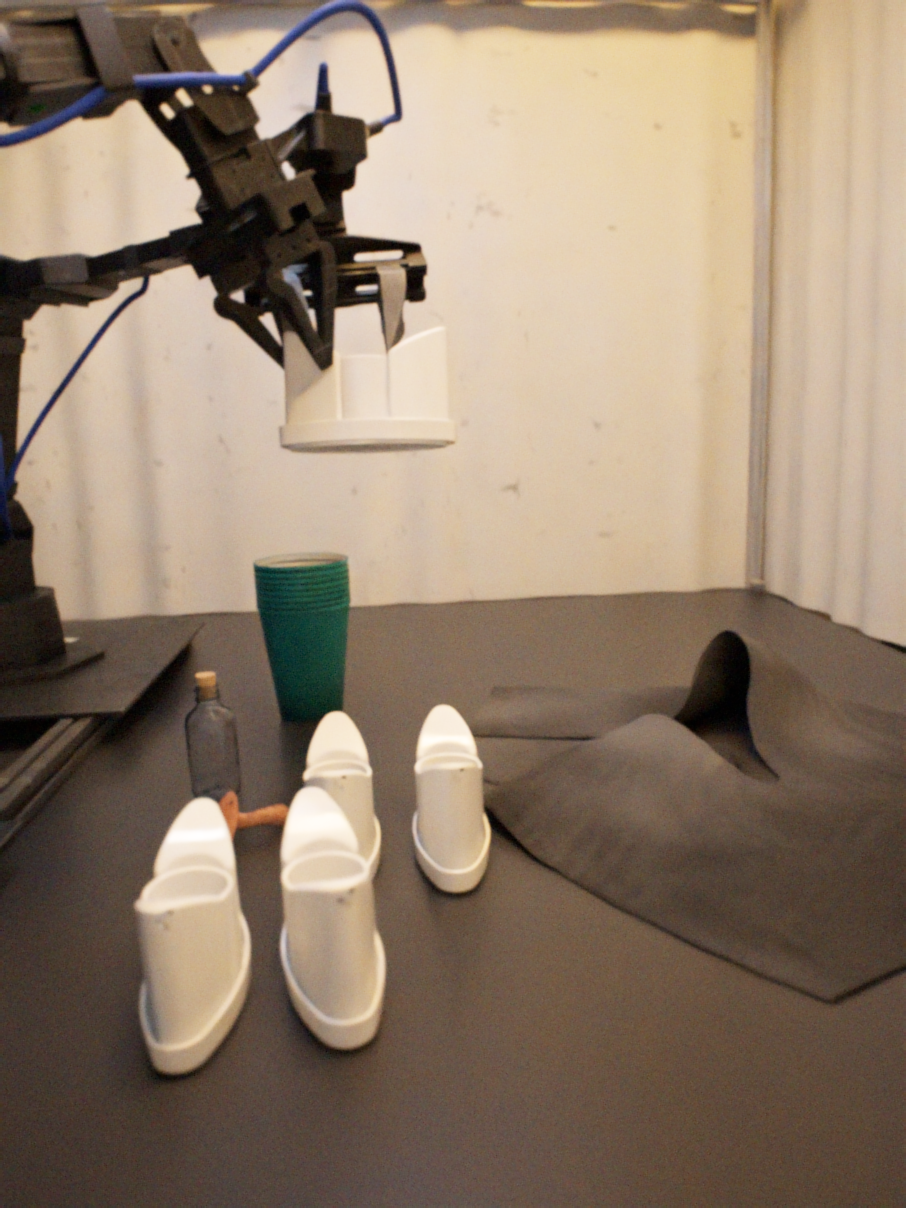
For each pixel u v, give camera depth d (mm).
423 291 712
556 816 602
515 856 578
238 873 566
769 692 754
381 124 613
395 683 982
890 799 615
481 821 559
